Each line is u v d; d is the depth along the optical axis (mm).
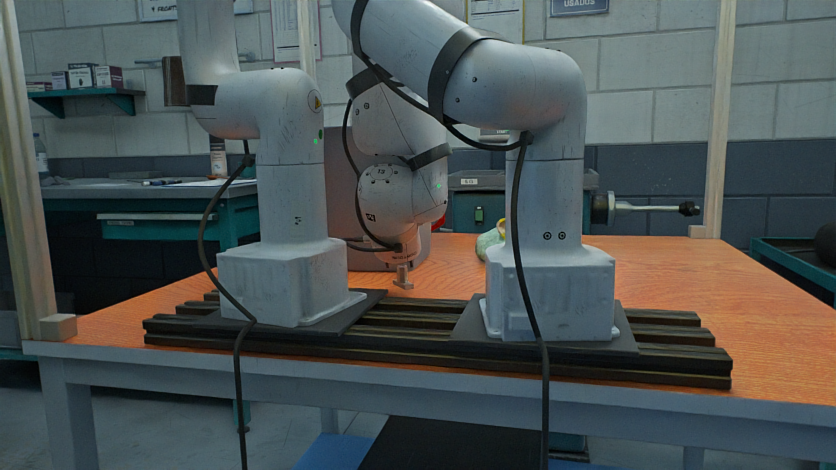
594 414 547
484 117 499
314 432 2049
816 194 2031
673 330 592
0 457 1955
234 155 2573
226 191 1863
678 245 1200
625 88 2123
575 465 1395
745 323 695
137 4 2567
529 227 572
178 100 2496
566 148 556
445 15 512
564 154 556
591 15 2111
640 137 2139
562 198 562
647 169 2150
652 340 582
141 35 2584
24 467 1888
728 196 2101
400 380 584
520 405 565
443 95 506
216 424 2131
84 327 751
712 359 513
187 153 2627
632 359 531
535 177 561
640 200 2175
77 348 689
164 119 2627
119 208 2032
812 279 1585
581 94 558
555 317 542
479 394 575
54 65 2724
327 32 2369
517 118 513
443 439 1132
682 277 928
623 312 631
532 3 2154
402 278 909
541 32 2163
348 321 625
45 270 708
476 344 554
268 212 647
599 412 546
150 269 2785
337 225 1021
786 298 796
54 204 2098
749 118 2041
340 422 2117
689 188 2126
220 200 1919
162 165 2671
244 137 679
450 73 493
